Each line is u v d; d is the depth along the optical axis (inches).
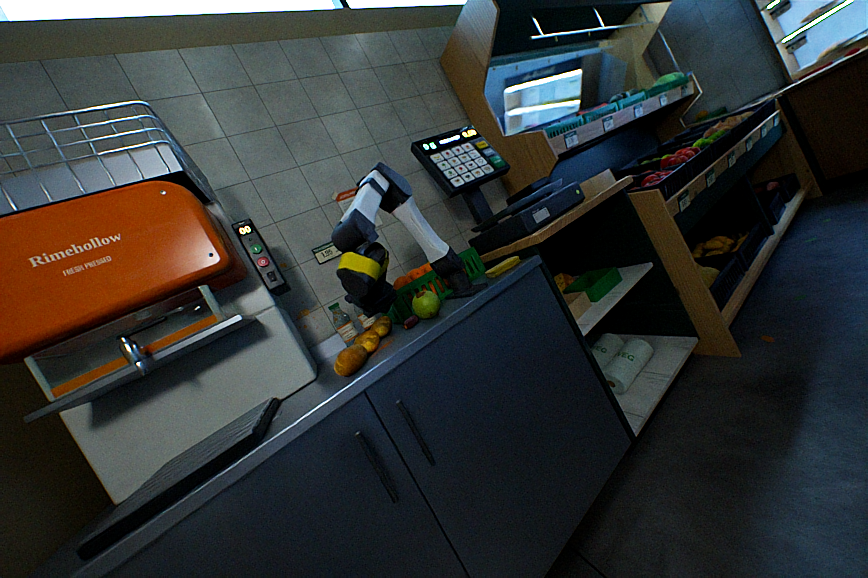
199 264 23.69
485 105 58.23
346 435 22.06
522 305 31.46
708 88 98.28
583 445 31.45
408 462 23.58
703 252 64.17
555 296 34.34
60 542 22.11
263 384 29.18
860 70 63.16
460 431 25.91
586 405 32.67
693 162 48.26
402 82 57.88
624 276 45.15
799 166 75.04
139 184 23.15
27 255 19.79
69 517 23.54
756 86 89.82
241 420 25.04
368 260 20.07
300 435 20.20
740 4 85.29
